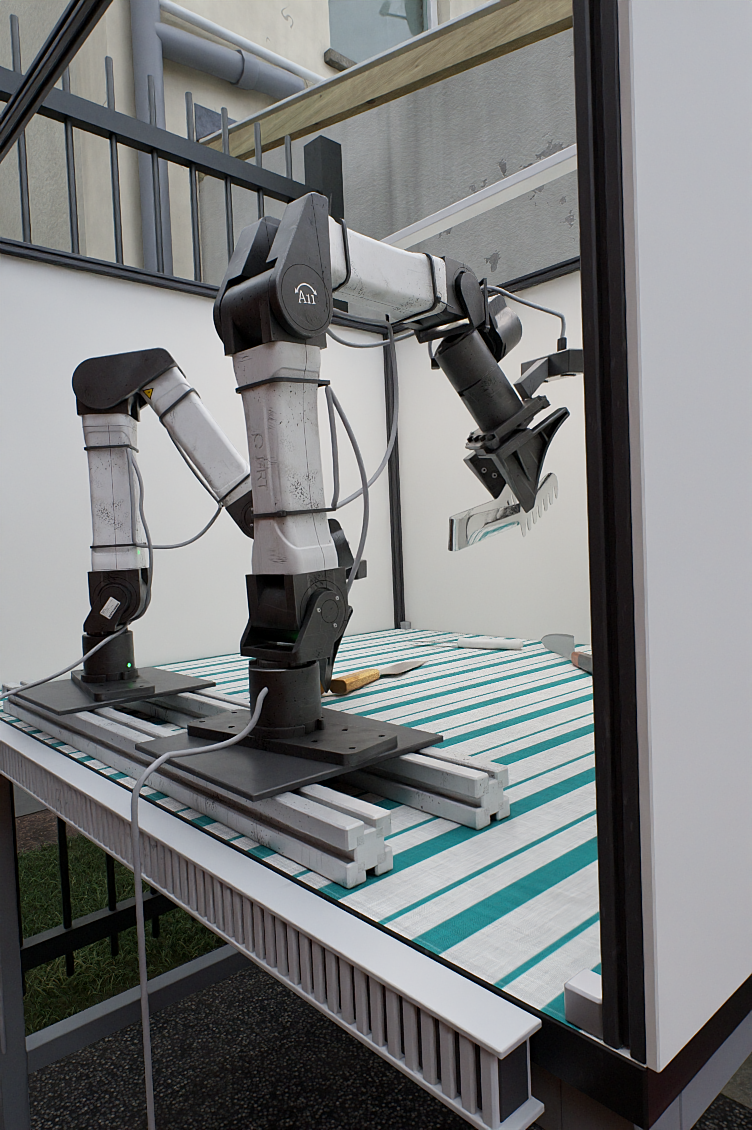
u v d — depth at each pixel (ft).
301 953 1.400
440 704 3.144
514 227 6.140
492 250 6.315
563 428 4.656
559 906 1.408
